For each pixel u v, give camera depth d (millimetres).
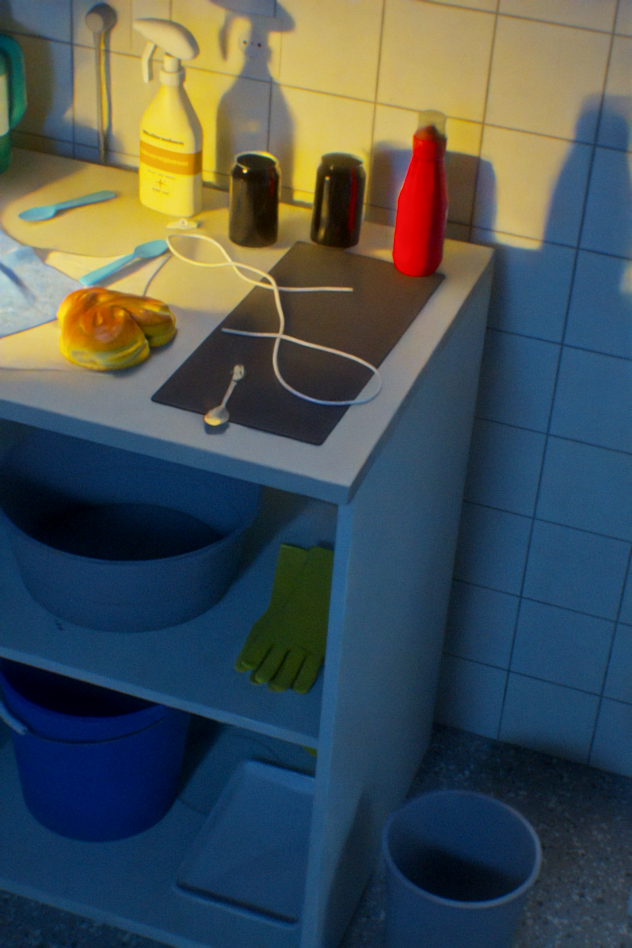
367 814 2437
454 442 2383
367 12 2277
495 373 2493
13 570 2360
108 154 2526
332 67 2334
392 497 2075
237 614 2309
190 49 2230
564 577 2636
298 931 2426
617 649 2671
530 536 2618
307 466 1874
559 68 2227
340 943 2480
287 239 2319
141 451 1921
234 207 2255
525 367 2471
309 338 2097
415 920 2270
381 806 2533
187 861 2493
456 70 2276
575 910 2557
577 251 2350
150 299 2080
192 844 2520
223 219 2358
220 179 2483
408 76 2304
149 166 2335
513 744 2843
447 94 2298
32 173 2443
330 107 2366
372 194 2412
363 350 2081
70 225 2316
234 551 2268
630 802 2749
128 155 2516
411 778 2739
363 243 2323
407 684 2493
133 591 2202
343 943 2480
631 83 2205
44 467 2413
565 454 2522
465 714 2845
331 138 2389
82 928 2475
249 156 2265
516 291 2413
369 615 2114
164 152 2310
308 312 2151
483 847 2411
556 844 2665
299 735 2126
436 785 2755
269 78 2375
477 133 2312
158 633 2267
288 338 2083
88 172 2457
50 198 2380
